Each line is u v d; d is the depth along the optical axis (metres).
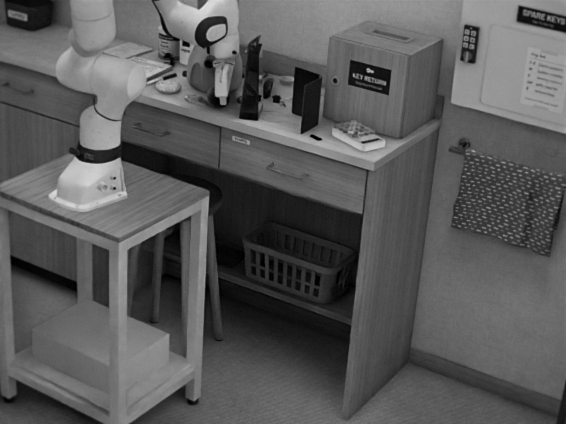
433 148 3.558
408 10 3.480
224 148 3.471
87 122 3.147
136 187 3.307
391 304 3.621
